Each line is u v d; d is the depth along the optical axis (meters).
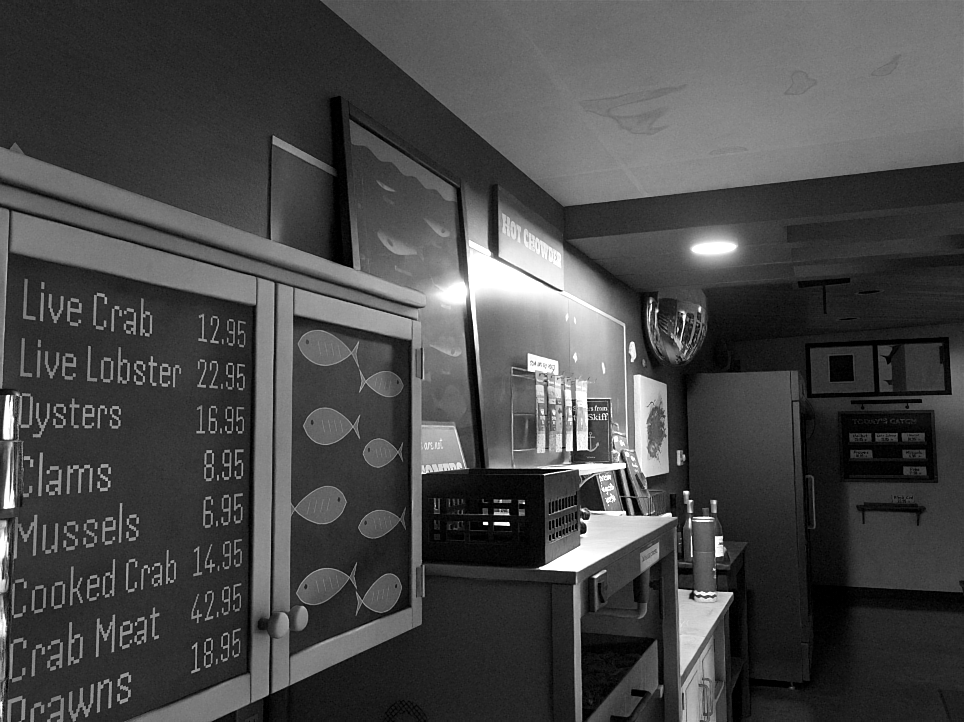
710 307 6.639
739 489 5.549
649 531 1.800
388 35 1.869
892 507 8.194
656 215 3.133
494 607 1.328
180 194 1.320
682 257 3.590
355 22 1.809
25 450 0.690
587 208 3.234
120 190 0.786
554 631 1.280
